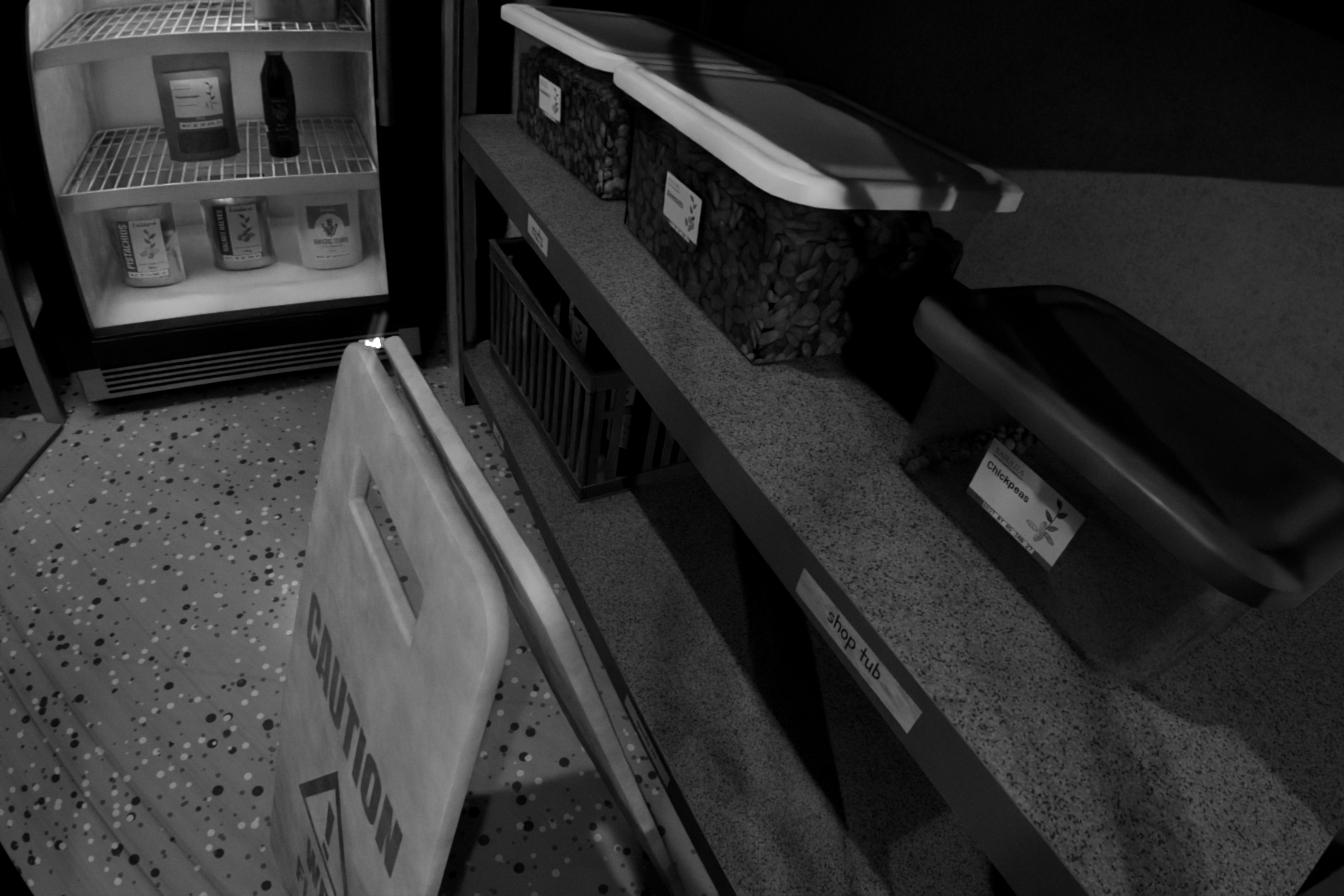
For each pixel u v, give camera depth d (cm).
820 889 62.5
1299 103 47.5
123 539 90.6
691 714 74.8
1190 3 52.7
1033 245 72.0
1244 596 27.9
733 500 48.3
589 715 30.2
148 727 71.9
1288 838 30.5
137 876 59.7
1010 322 42.6
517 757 79.3
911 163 54.4
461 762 26.4
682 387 52.5
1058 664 37.6
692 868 73.0
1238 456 35.3
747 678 79.6
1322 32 43.3
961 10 72.9
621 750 33.9
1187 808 31.5
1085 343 42.8
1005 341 40.3
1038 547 38.6
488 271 170.7
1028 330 42.4
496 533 26.2
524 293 98.4
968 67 74.0
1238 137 52.4
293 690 48.7
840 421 52.7
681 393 52.1
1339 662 41.3
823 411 53.4
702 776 69.6
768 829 66.4
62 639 76.9
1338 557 29.3
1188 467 33.0
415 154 145.5
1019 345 40.2
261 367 118.3
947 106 77.6
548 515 94.0
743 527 47.7
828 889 62.6
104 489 96.5
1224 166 54.0
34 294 102.1
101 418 107.5
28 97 73.8
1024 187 71.4
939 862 66.2
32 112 75.3
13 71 70.0
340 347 123.6
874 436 52.0
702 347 57.7
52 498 92.8
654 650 80.4
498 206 168.4
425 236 164.2
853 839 66.9
